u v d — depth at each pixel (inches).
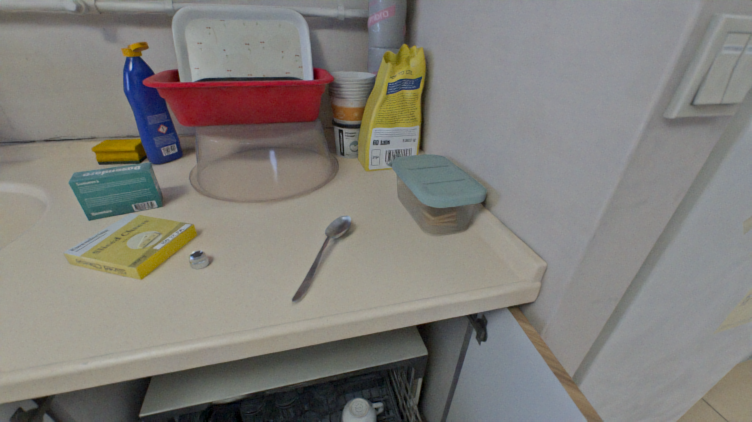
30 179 26.93
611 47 12.53
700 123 12.40
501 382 19.43
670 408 36.80
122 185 21.61
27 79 28.14
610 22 12.46
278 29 29.36
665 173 13.42
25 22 26.20
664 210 14.77
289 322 14.85
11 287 16.28
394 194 26.25
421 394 35.99
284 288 16.78
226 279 17.23
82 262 17.39
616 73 12.46
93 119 30.97
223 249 19.45
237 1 29.00
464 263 18.91
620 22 12.09
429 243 20.54
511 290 17.08
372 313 15.40
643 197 13.89
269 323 14.82
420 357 27.32
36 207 26.28
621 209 13.94
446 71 25.42
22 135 30.19
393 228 21.92
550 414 15.23
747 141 15.19
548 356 15.58
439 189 20.24
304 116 26.87
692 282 21.44
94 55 28.46
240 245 19.84
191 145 33.64
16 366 12.64
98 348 13.45
